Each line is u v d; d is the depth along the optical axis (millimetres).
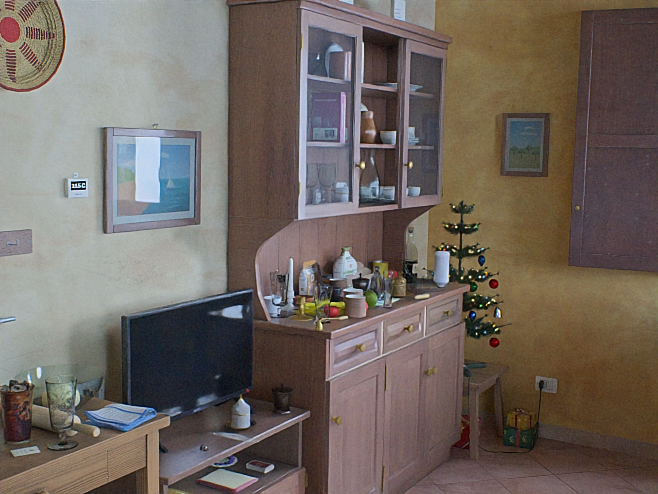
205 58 3011
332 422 3051
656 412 4230
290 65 2979
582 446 4417
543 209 4441
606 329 4324
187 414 2766
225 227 3188
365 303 3250
